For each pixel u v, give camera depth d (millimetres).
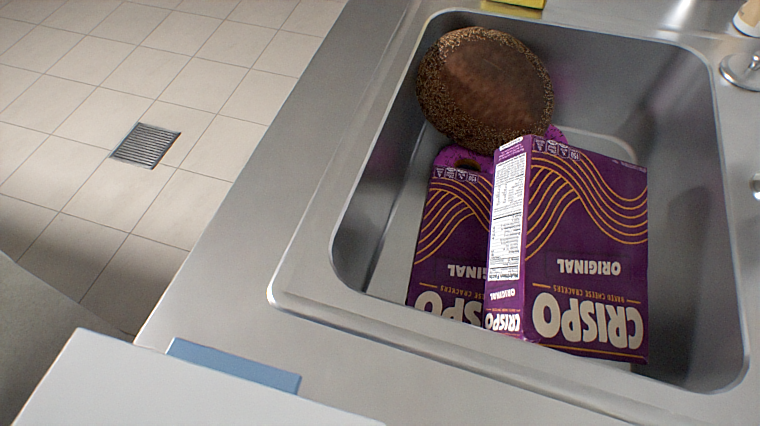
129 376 259
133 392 254
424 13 634
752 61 529
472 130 609
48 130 1794
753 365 355
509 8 635
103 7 2277
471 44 598
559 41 631
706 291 435
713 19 613
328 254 422
